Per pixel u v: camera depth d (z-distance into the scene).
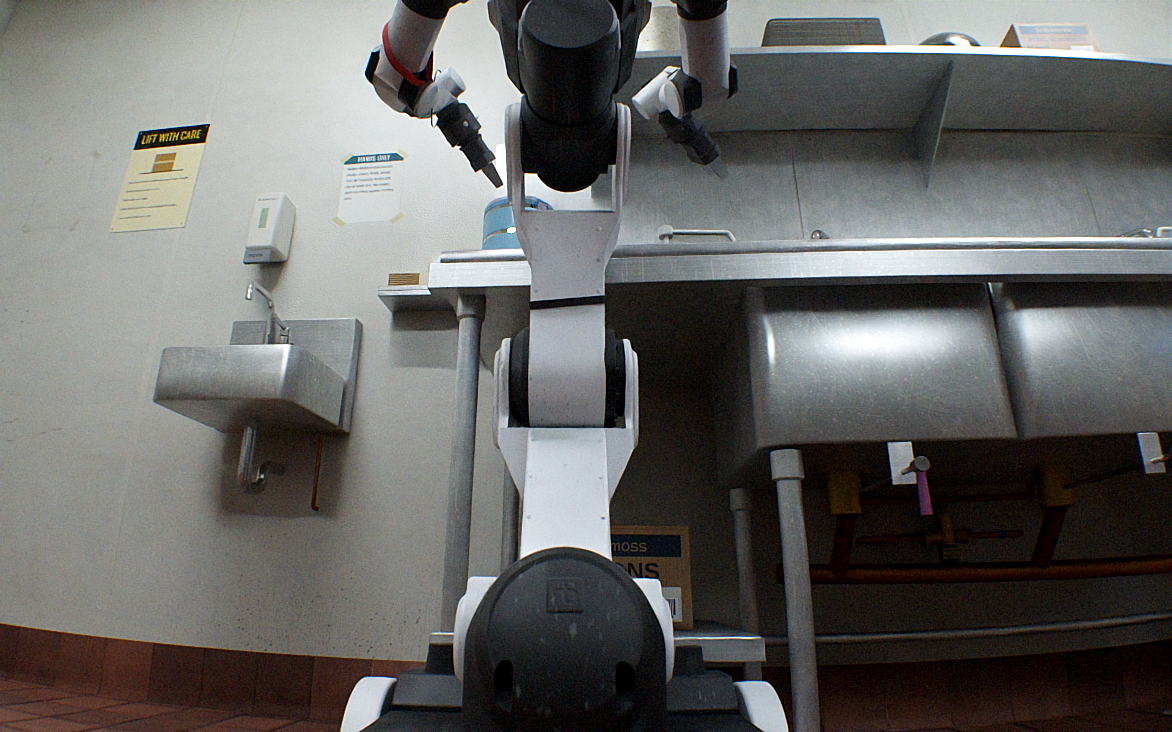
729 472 1.396
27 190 2.246
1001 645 1.502
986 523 1.602
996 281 1.110
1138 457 1.244
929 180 1.902
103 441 1.883
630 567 1.179
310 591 1.691
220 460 1.832
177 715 1.483
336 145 2.167
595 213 0.936
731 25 2.199
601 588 0.450
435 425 1.814
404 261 1.996
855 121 1.973
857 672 1.513
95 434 1.893
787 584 1.042
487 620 0.441
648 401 1.786
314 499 1.738
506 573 0.465
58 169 2.262
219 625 1.678
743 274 1.125
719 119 1.985
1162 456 0.983
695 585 1.619
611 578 0.457
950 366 1.099
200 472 1.825
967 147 1.964
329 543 1.729
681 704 0.844
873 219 1.907
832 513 1.311
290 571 1.712
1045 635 1.498
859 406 1.090
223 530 1.764
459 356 1.182
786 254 1.130
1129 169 1.895
